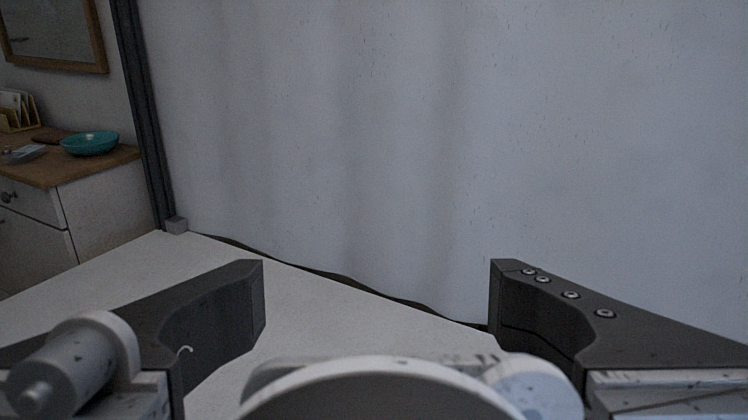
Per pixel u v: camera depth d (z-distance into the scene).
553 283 0.141
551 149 0.705
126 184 1.314
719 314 0.667
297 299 0.950
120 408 0.083
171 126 1.106
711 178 0.609
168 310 0.120
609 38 0.607
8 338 0.832
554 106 0.681
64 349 0.078
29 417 0.075
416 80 0.766
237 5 0.888
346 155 0.905
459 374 0.065
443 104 0.757
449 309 0.890
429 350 0.818
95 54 1.291
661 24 0.569
